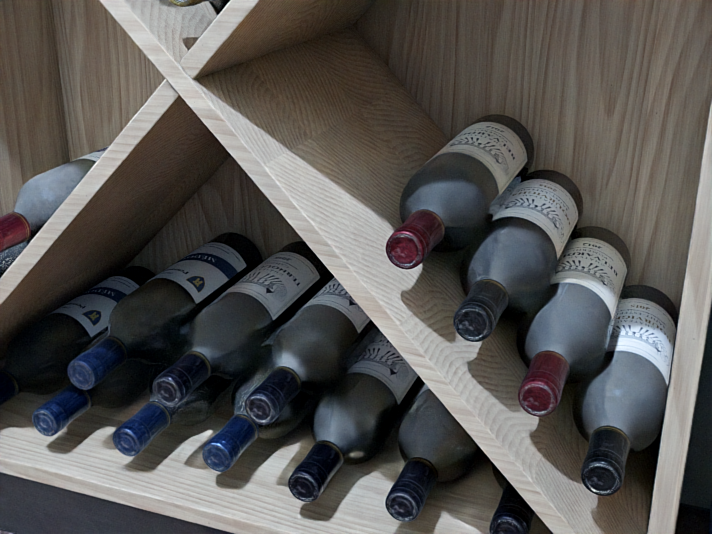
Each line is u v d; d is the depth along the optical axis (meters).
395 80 0.956
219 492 0.842
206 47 0.667
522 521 0.728
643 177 0.912
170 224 1.137
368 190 0.775
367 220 0.744
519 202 0.831
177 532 0.883
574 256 0.857
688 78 0.865
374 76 0.923
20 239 0.863
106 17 1.068
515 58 0.916
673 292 0.940
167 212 1.073
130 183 0.810
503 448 0.691
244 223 1.098
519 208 0.814
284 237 1.084
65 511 0.931
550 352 0.726
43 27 1.080
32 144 1.090
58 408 0.882
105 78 1.098
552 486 0.708
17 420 0.955
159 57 0.681
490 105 0.942
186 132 0.807
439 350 0.706
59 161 1.140
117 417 0.961
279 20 0.724
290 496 0.837
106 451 0.903
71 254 0.874
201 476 0.865
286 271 0.987
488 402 0.713
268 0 0.655
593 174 0.928
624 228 0.936
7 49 1.030
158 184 0.903
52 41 1.098
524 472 0.692
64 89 1.124
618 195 0.926
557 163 0.938
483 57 0.928
